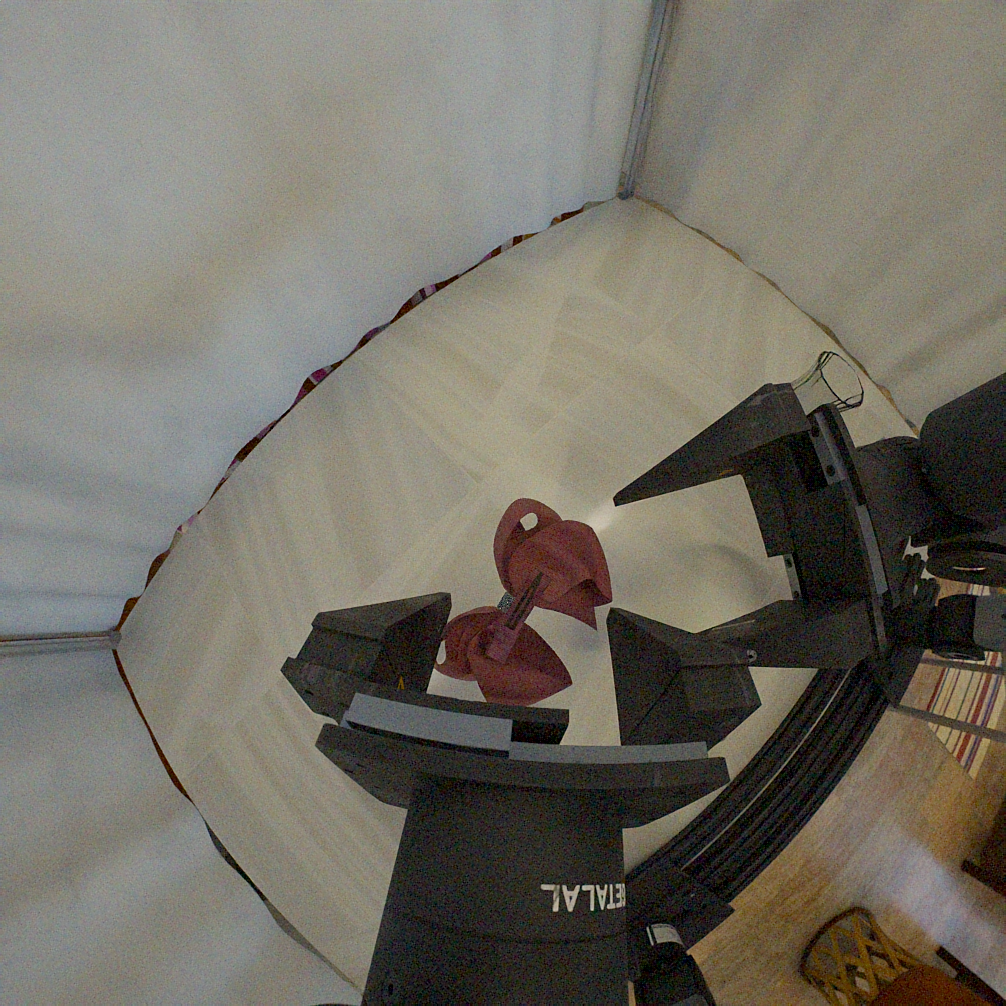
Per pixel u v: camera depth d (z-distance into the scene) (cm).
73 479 24.5
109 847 20.1
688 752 6.9
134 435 29.3
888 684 30.1
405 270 46.9
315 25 12.8
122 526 35.0
